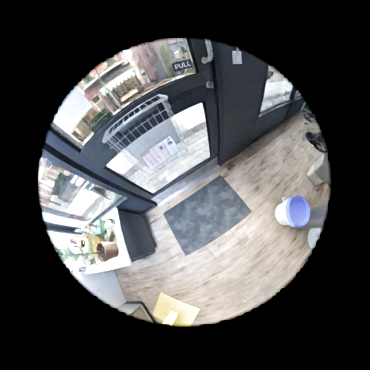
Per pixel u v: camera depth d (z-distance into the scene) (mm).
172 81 333
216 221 959
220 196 1060
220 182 1129
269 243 676
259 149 1144
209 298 585
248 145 1197
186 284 726
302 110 1143
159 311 568
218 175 1179
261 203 879
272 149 1076
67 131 239
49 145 202
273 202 831
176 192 1245
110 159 488
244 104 583
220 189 1094
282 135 1101
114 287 742
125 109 337
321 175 516
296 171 834
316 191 618
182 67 288
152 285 784
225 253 789
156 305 621
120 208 904
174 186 1116
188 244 933
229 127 742
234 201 987
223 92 444
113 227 723
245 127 839
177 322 452
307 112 997
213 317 433
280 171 926
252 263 650
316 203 574
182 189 1239
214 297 579
